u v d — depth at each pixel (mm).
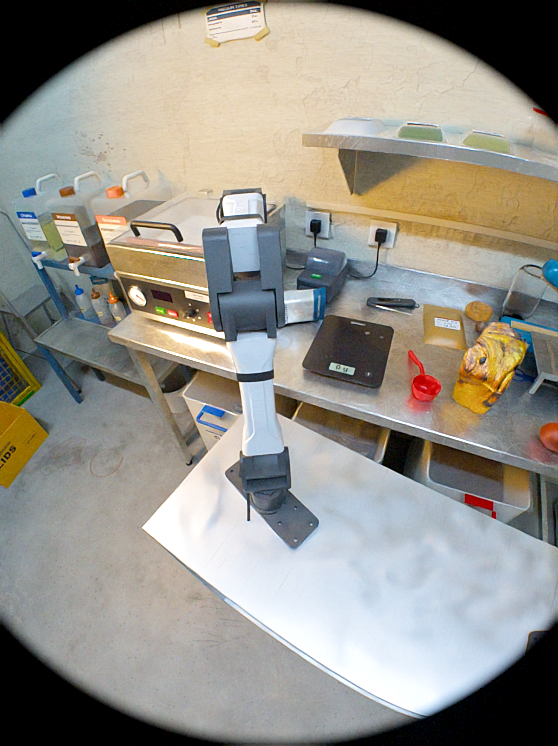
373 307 1004
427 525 558
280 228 1009
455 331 872
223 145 1026
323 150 922
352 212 1005
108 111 1079
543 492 1214
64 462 1622
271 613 475
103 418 1822
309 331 935
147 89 974
